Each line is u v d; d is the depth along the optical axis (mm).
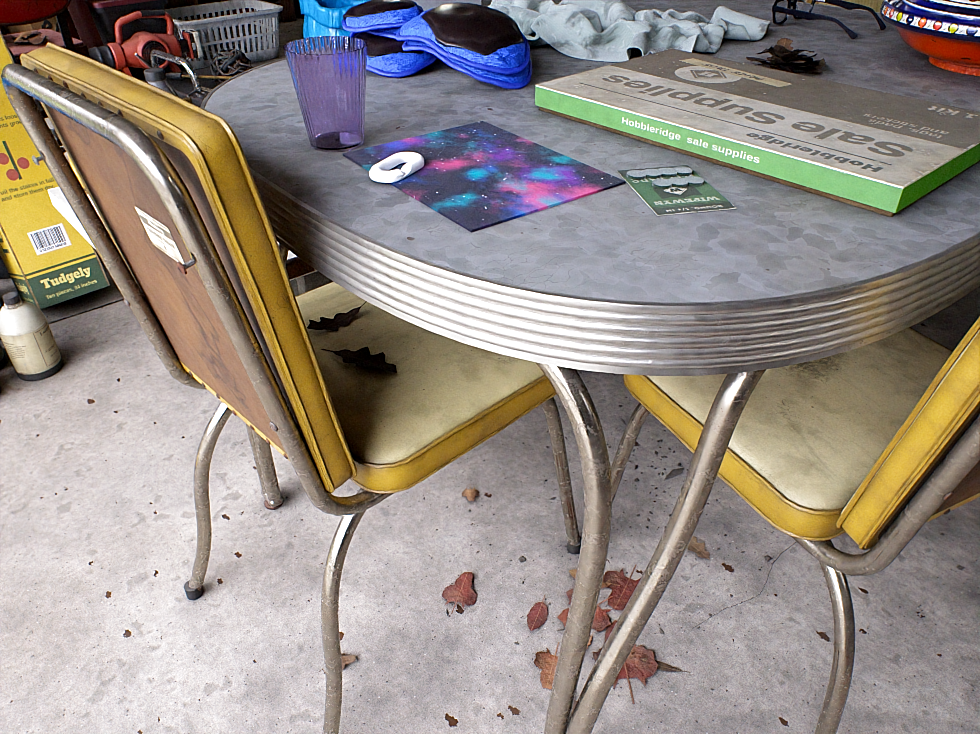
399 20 1048
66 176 842
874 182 666
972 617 1229
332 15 3729
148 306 976
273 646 1193
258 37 4133
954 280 639
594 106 862
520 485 1482
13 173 1852
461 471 1515
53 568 1321
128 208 797
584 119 880
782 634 1205
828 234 643
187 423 1643
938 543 1356
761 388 966
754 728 1080
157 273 861
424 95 986
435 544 1361
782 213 679
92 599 1268
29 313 1708
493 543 1362
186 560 1334
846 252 616
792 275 585
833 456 862
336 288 1186
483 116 913
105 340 1913
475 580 1295
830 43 1211
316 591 1278
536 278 583
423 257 613
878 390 961
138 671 1158
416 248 626
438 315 618
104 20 3667
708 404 945
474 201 698
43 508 1439
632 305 549
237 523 1405
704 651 1181
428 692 1128
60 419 1657
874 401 943
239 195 607
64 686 1139
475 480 1494
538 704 1111
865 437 888
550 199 701
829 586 855
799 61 1034
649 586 721
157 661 1172
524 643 1195
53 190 1541
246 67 2494
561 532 1383
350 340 1062
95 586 1289
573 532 1307
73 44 2421
